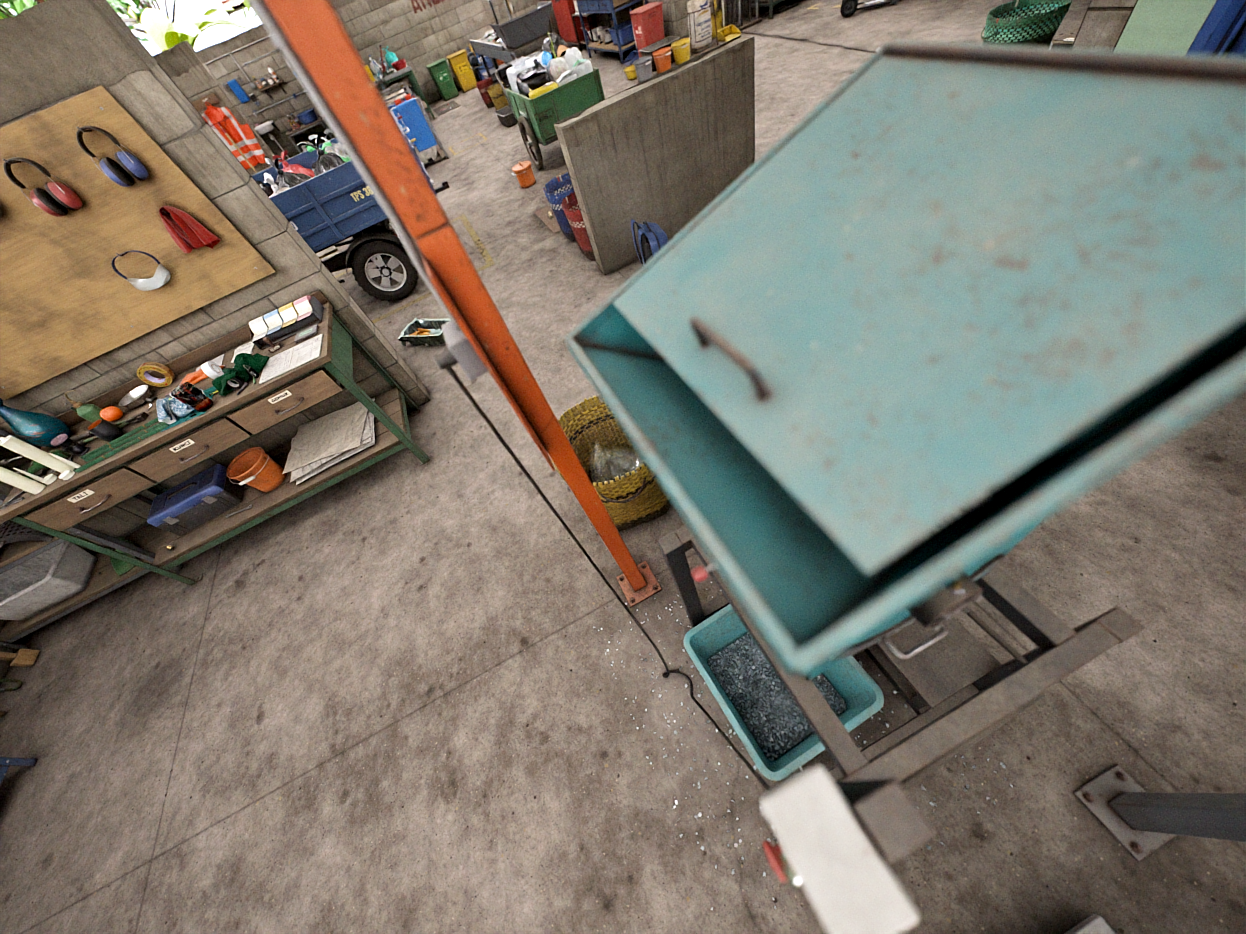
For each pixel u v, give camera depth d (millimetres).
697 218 567
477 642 1881
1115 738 1219
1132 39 1522
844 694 1369
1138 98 335
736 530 402
